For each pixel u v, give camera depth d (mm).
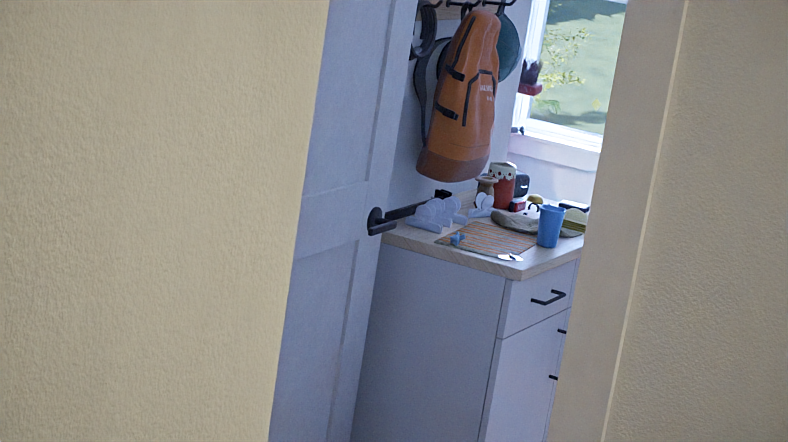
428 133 3977
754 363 2285
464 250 3738
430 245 3752
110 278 1080
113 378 1112
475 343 3726
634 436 2392
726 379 2309
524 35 4540
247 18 1153
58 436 1070
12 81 942
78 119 1007
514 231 4001
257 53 1177
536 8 7216
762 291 2266
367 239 3647
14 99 948
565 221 4151
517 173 4420
